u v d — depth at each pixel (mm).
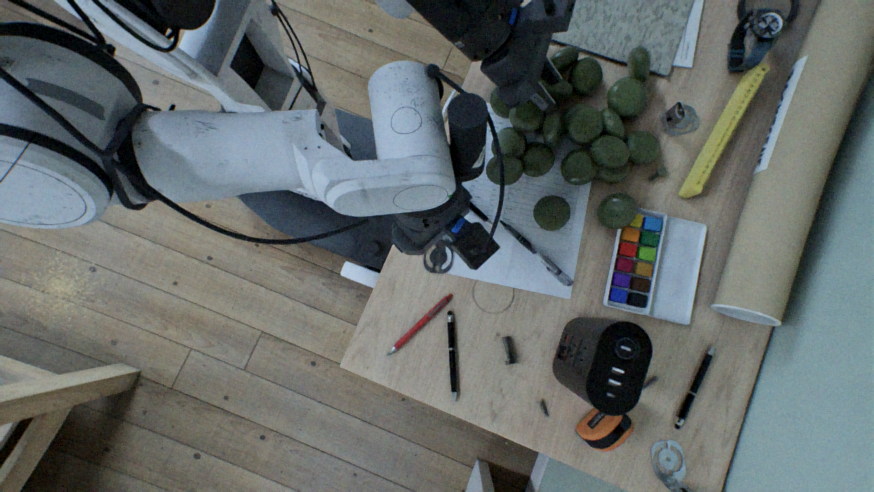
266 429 1379
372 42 1537
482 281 637
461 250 459
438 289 635
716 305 594
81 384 1191
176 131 300
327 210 1290
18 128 248
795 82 624
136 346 1407
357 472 1365
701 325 631
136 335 1411
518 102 544
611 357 472
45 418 1165
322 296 1429
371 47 1532
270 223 1284
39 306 1421
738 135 665
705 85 674
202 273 1436
